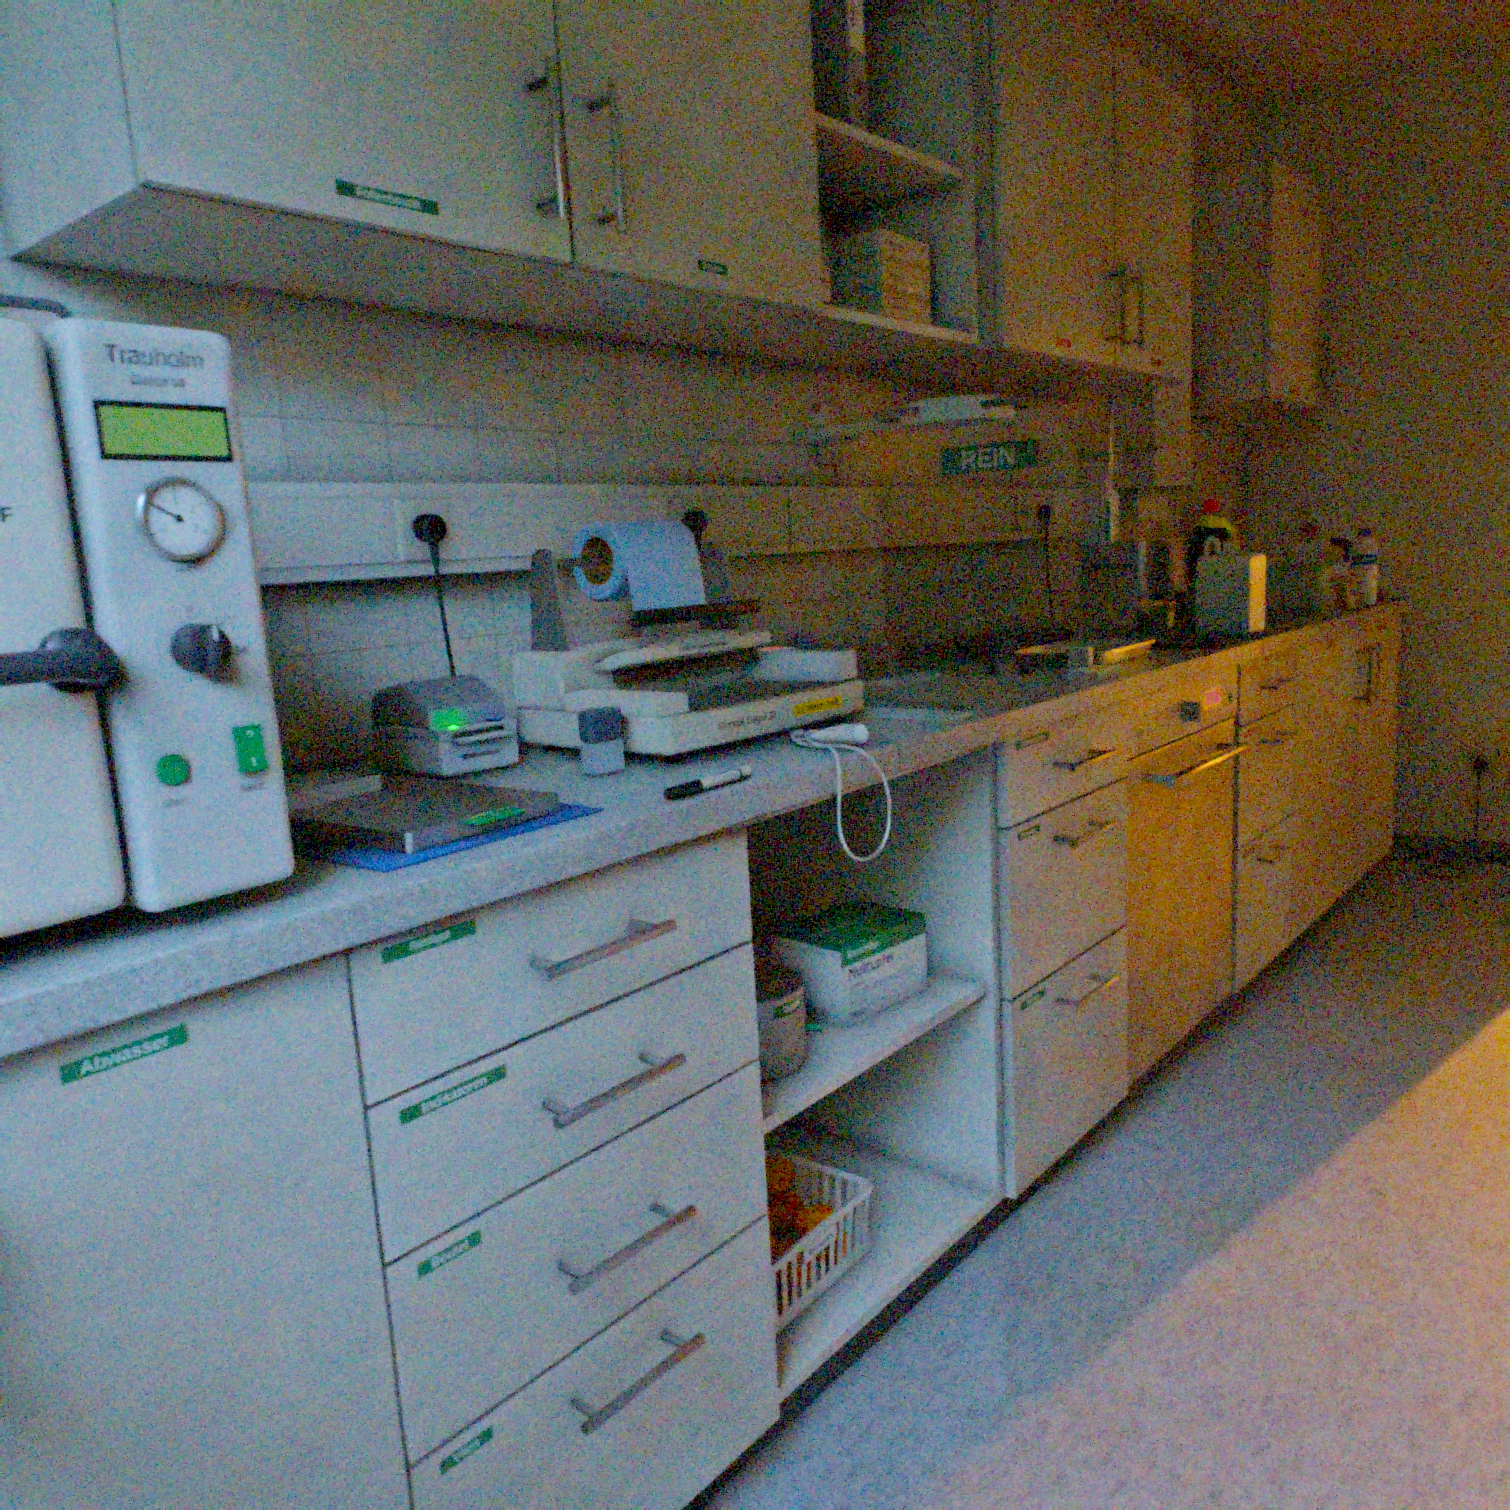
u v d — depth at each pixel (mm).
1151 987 2319
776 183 1689
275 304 1483
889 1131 2029
